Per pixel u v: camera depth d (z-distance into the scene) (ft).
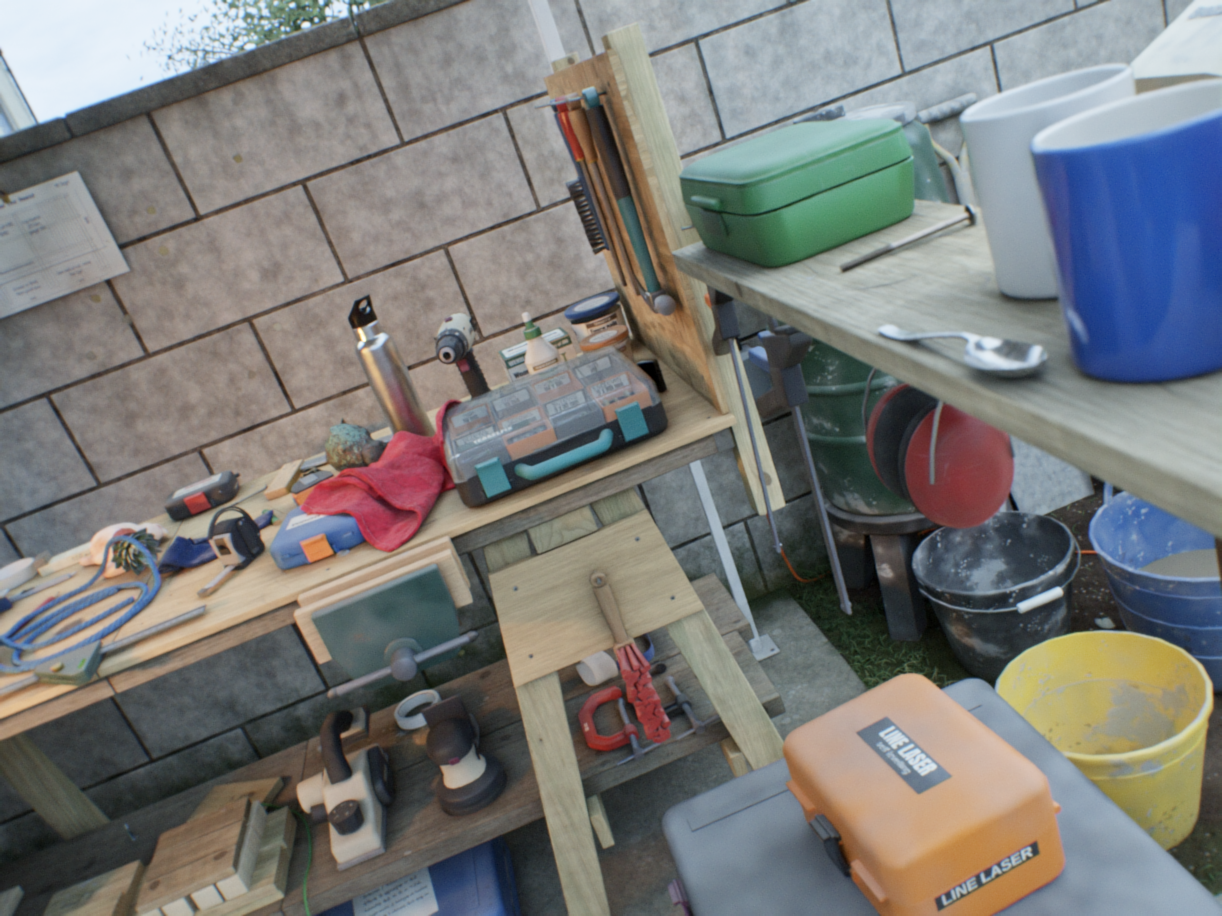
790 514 8.624
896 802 2.929
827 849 3.159
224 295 7.112
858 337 1.847
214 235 6.977
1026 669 5.725
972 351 1.503
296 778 6.582
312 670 8.133
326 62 6.793
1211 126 1.129
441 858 5.568
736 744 5.658
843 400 6.893
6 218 6.630
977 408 1.485
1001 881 2.872
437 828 5.639
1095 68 1.674
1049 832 2.881
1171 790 4.995
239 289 7.121
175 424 7.313
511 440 5.159
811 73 7.500
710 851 3.518
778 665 7.798
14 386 7.003
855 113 6.712
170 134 6.728
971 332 1.662
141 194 6.802
